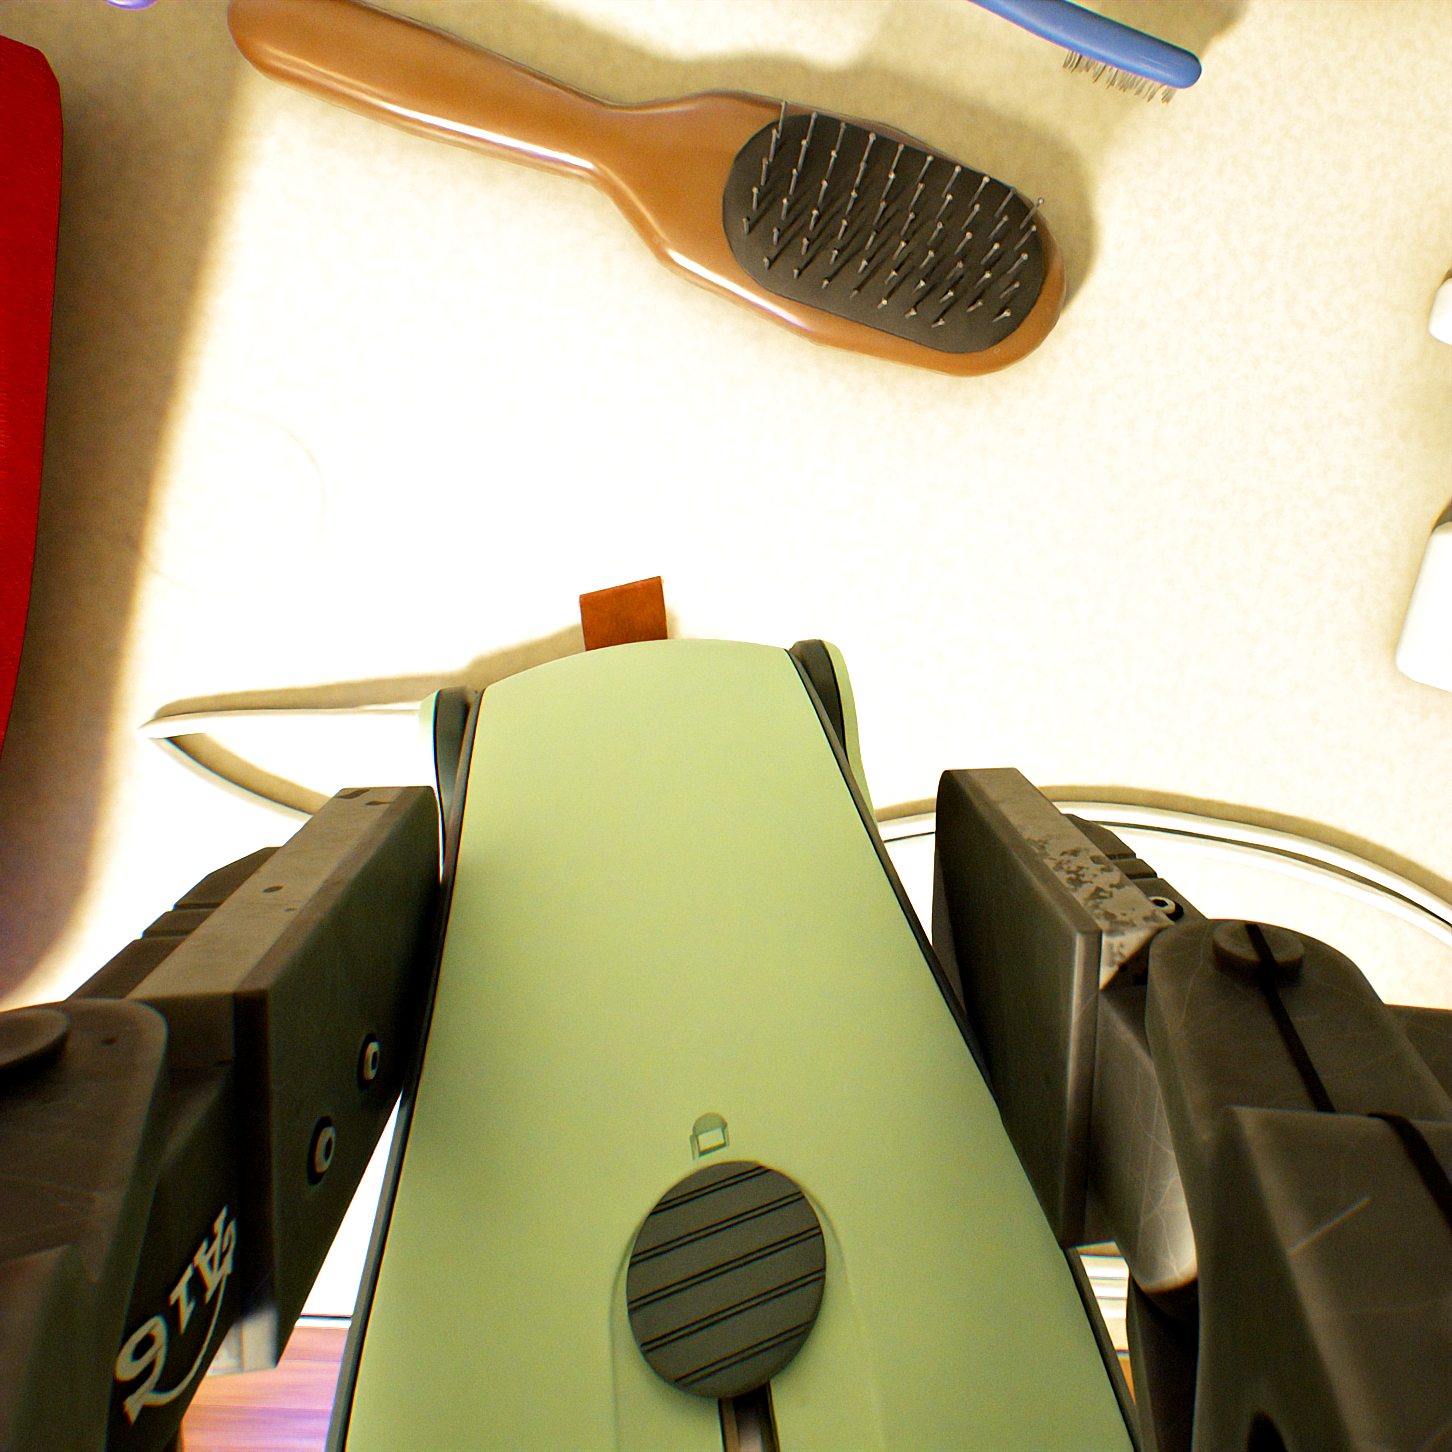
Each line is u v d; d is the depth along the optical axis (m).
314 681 0.277
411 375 0.279
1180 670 0.324
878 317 0.282
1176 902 0.077
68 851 0.267
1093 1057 0.064
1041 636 0.315
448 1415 0.059
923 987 0.085
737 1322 0.061
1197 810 0.327
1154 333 0.319
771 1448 0.061
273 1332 0.054
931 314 0.284
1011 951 0.076
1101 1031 0.063
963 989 0.089
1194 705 0.325
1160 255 0.319
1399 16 0.332
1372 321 0.333
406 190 0.278
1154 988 0.056
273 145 0.271
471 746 0.103
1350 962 0.058
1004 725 0.314
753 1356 0.060
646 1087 0.073
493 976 0.080
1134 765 0.322
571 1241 0.065
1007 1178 0.074
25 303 0.232
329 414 0.276
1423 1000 0.344
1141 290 0.318
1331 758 0.335
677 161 0.274
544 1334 0.061
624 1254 0.065
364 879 0.069
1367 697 0.337
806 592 0.301
